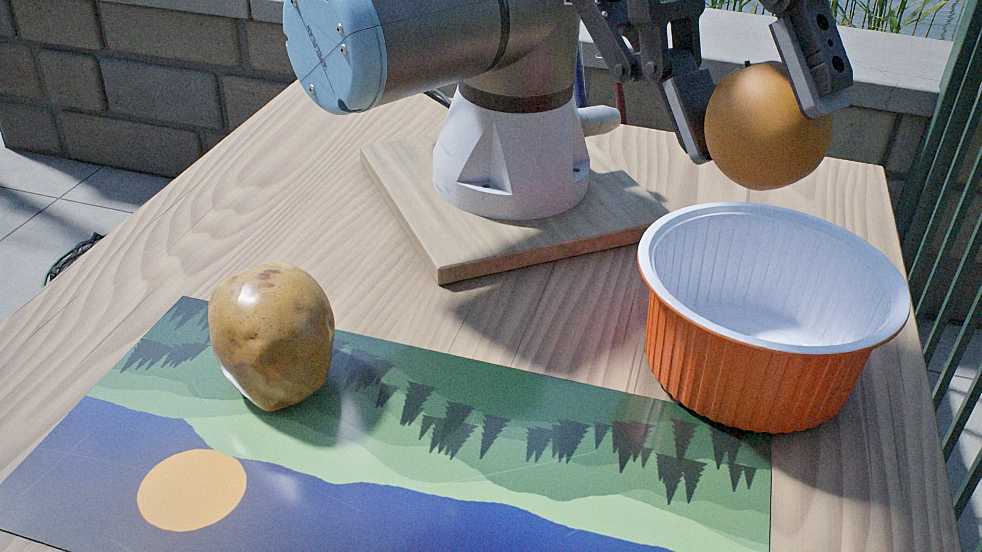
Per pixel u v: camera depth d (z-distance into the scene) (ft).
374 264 2.059
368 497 1.475
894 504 1.509
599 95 6.164
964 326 4.381
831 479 1.554
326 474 1.513
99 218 7.156
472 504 1.472
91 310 1.870
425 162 2.380
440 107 2.811
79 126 7.655
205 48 6.819
